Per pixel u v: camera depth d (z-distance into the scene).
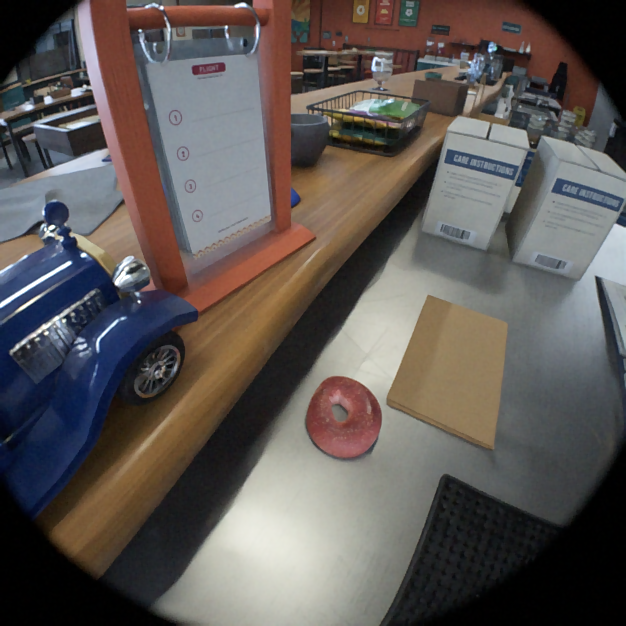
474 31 6.069
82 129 1.801
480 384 0.391
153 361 0.188
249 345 0.248
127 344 0.160
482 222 0.606
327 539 0.268
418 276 0.568
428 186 0.886
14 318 0.141
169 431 0.189
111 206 0.403
